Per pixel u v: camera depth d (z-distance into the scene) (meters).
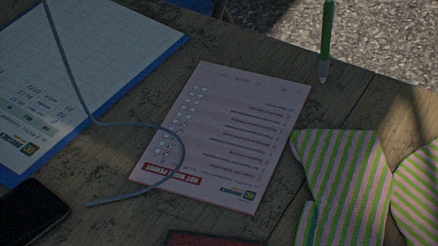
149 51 1.001
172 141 0.892
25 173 0.865
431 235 0.782
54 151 0.887
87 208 0.832
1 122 0.920
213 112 0.922
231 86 0.952
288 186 0.842
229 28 1.037
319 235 0.790
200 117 0.917
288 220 0.810
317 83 0.954
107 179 0.859
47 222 0.809
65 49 1.011
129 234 0.805
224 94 0.943
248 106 0.927
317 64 0.979
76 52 1.005
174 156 0.875
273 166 0.859
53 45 1.017
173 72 0.979
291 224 0.806
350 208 0.806
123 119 0.924
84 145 0.897
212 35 1.028
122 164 0.874
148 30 1.031
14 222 0.811
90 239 0.803
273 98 0.935
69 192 0.848
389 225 0.800
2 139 0.901
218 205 0.826
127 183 0.854
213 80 0.961
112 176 0.862
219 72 0.971
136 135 0.905
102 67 0.983
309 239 0.787
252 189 0.837
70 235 0.807
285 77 0.964
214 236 0.784
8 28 1.046
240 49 1.005
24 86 0.963
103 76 0.971
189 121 0.913
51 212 0.818
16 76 0.977
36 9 1.074
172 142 0.890
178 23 1.048
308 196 0.831
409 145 0.877
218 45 1.013
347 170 0.846
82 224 0.817
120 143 0.897
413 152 0.865
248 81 0.958
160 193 0.842
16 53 1.009
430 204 0.812
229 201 0.827
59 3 1.081
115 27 1.039
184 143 0.889
